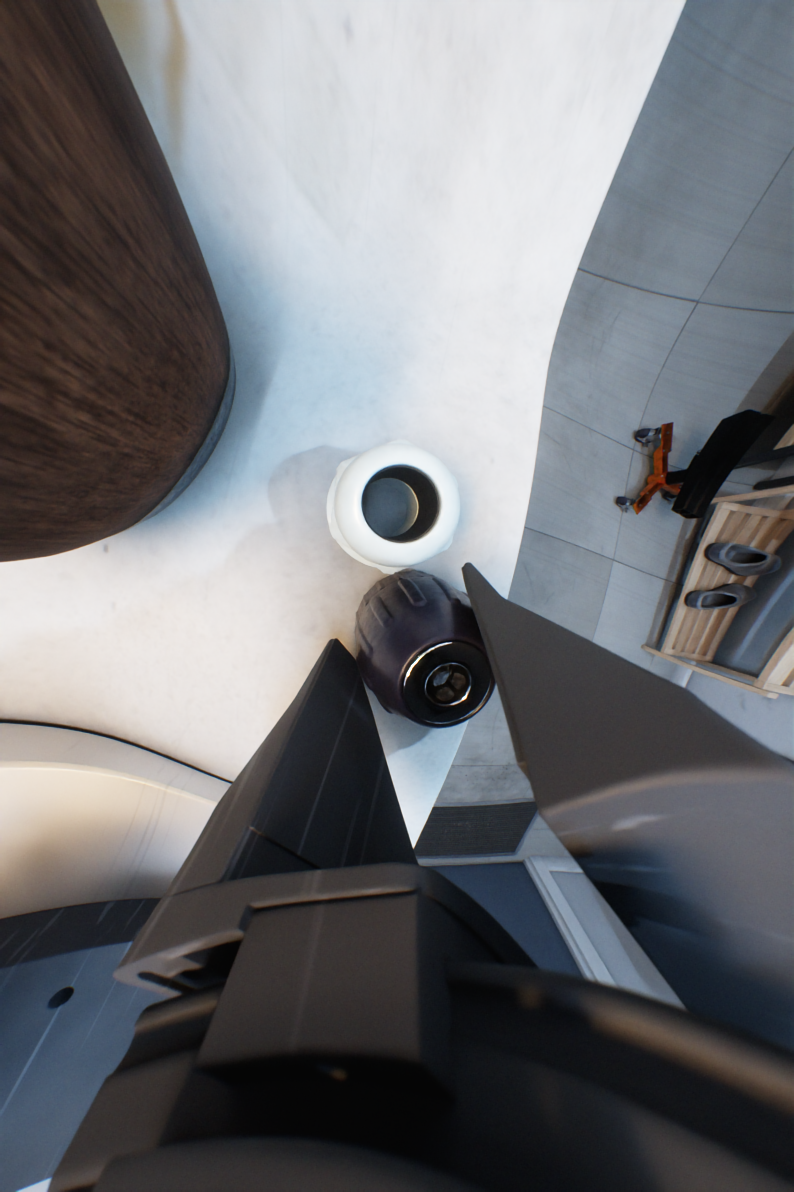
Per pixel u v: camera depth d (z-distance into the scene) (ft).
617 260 3.042
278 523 0.416
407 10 0.332
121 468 0.187
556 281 0.386
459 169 0.352
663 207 3.020
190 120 0.323
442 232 0.359
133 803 0.405
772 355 3.459
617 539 3.707
